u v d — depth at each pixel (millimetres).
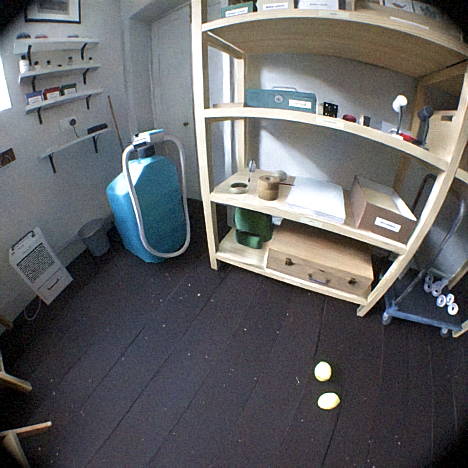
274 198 756
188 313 909
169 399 543
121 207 933
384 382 486
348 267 751
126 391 535
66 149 888
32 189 727
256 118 921
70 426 302
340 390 527
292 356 707
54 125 711
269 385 606
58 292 882
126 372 612
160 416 472
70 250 1152
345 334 752
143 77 1088
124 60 890
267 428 445
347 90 589
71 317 786
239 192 803
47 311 769
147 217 979
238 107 553
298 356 703
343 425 389
